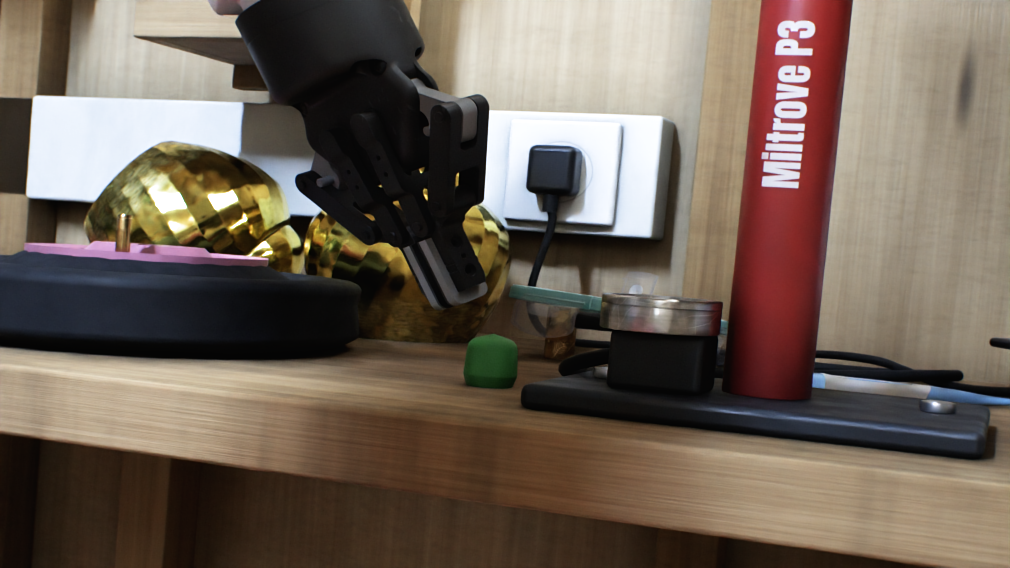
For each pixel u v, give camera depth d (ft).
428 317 2.765
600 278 3.268
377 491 3.495
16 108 3.719
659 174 3.100
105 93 3.767
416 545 3.459
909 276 3.013
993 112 2.942
